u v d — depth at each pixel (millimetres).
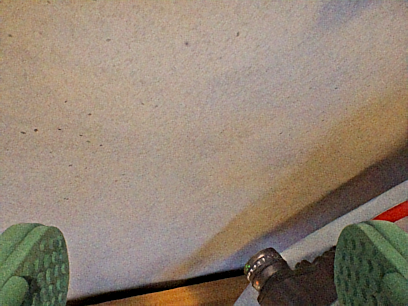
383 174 684
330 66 330
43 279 80
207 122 345
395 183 770
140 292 919
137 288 869
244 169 466
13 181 329
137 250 617
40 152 305
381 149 562
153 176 405
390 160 624
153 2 216
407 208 380
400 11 296
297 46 292
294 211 716
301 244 482
